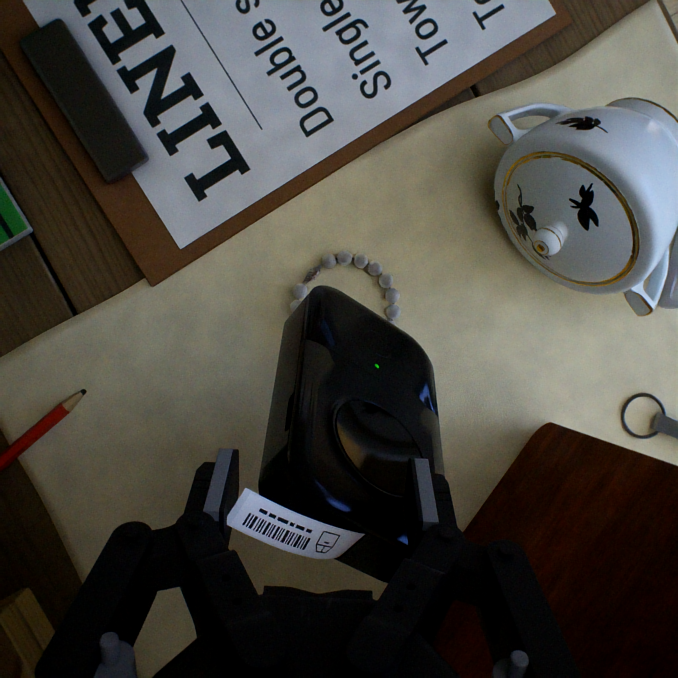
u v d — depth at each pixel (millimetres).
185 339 448
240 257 450
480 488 466
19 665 273
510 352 466
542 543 366
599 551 317
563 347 469
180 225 443
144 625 450
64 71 427
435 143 459
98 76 432
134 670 186
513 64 463
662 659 243
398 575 200
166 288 447
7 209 428
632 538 302
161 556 215
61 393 443
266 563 456
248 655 171
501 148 462
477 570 218
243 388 452
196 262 448
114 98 438
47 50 426
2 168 438
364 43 450
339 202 454
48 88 428
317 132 448
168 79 440
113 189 439
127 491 448
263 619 181
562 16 460
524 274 466
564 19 460
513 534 401
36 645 287
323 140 449
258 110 445
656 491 309
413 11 452
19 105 438
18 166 438
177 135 441
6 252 439
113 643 180
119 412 446
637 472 331
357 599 200
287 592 201
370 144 452
